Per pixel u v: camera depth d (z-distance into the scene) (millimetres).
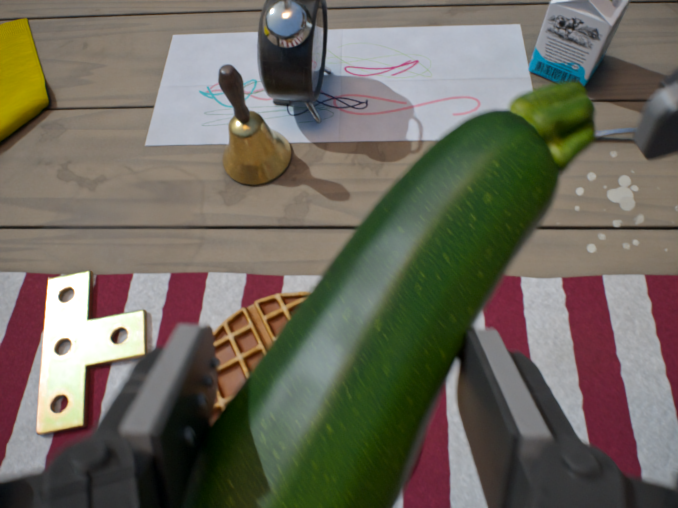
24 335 445
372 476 103
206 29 614
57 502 70
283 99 507
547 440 86
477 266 114
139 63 594
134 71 589
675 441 378
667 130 130
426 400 111
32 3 656
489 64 561
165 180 516
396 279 110
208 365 116
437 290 111
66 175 526
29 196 517
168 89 571
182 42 604
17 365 433
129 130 549
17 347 440
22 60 605
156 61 594
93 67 596
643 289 432
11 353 438
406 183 123
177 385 96
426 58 570
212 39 604
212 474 103
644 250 453
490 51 570
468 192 115
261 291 451
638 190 480
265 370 114
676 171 487
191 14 628
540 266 451
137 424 86
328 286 117
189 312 446
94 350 428
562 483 75
